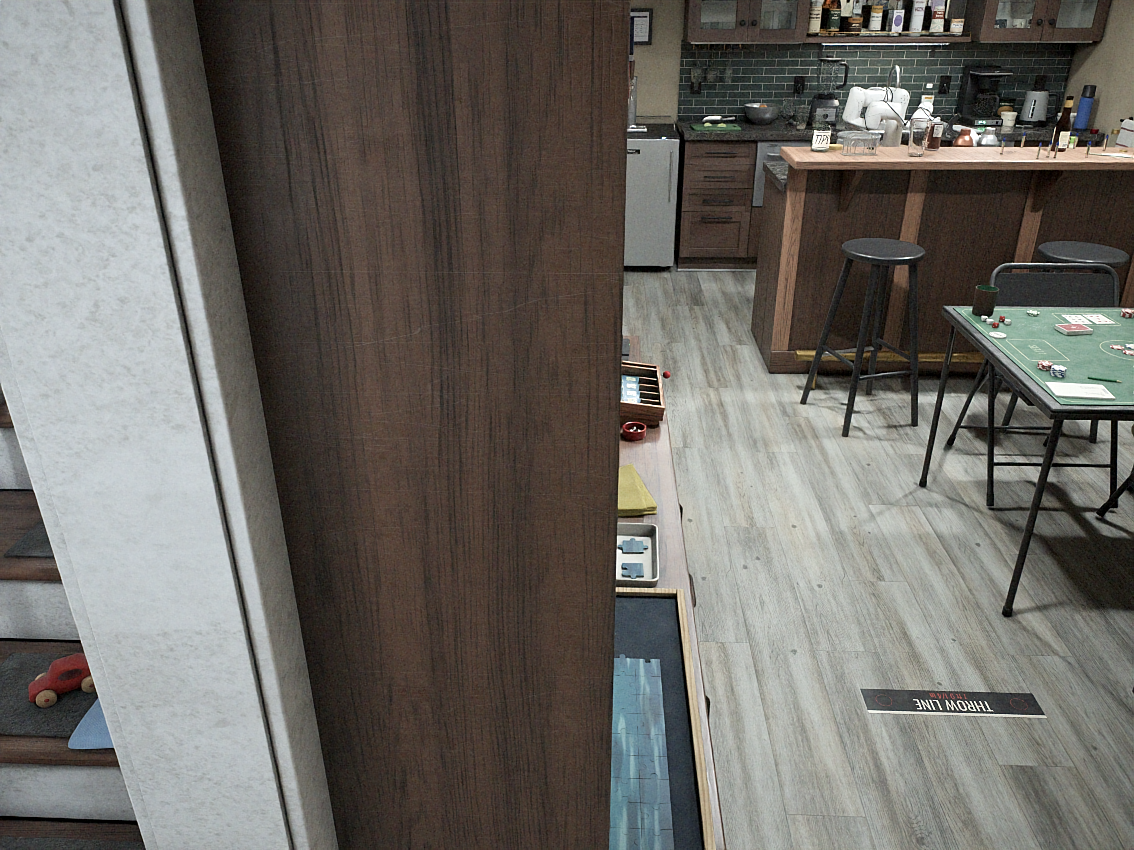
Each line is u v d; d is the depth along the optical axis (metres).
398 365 0.650
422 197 0.595
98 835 1.558
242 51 0.559
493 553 0.720
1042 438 3.729
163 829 0.789
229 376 0.610
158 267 0.557
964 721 2.292
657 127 5.874
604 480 0.685
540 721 0.798
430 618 0.752
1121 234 4.013
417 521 0.709
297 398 0.666
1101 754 2.191
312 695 0.797
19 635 1.746
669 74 5.932
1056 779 2.122
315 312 0.635
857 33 5.616
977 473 3.463
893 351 3.853
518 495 0.694
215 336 0.587
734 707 2.340
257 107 0.574
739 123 5.861
